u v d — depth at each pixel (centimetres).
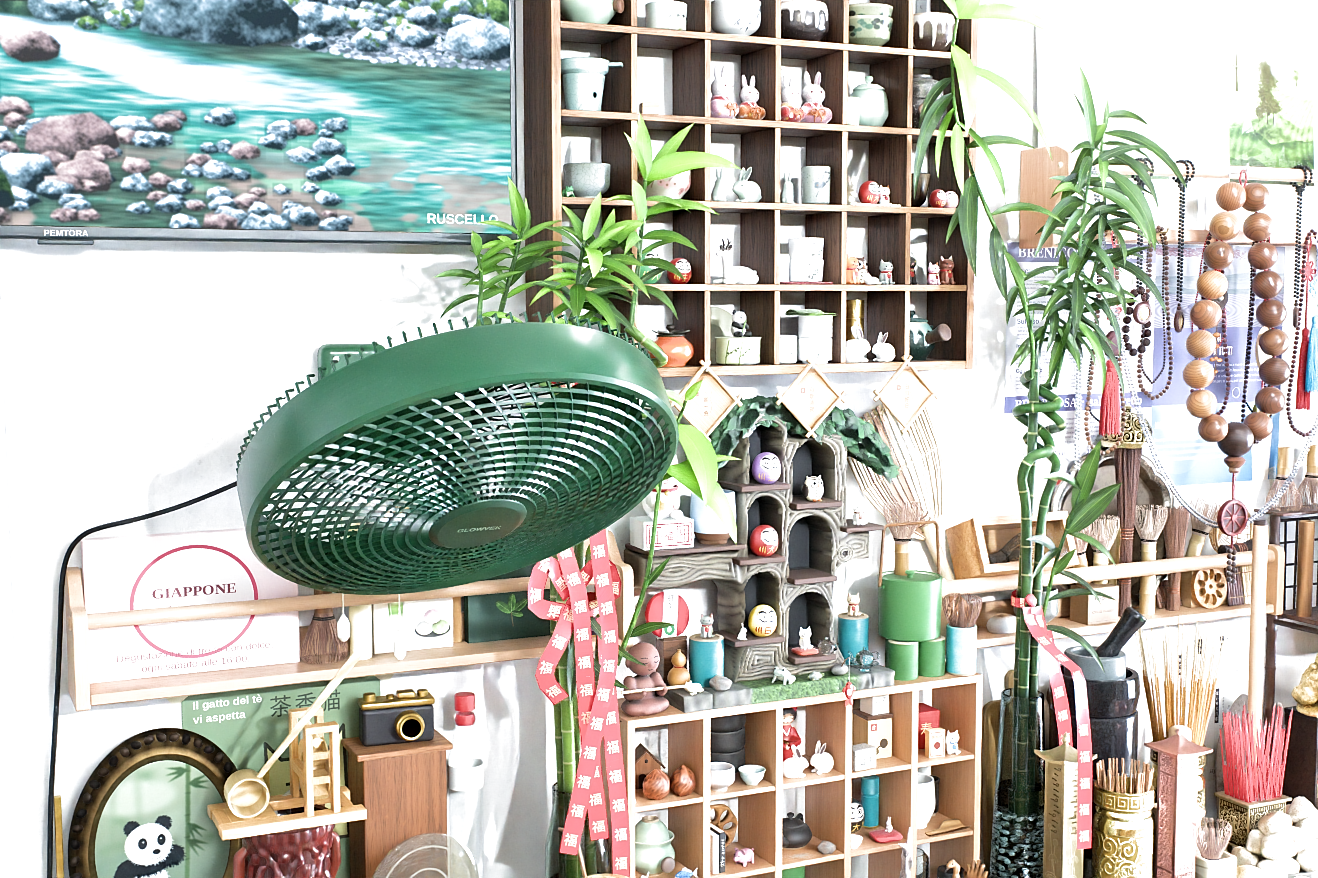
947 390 235.7
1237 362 260.9
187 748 187.0
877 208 215.9
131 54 175.7
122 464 184.7
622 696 215.9
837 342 215.8
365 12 186.7
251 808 182.2
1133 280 249.7
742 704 207.8
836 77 213.4
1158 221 245.2
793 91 210.0
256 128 182.3
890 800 225.6
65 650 183.6
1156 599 254.0
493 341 143.3
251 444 149.2
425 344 142.4
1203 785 241.9
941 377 235.1
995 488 241.1
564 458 154.0
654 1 200.6
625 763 201.2
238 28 180.5
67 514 182.5
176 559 184.3
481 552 165.7
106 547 180.7
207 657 186.7
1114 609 243.2
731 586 212.8
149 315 184.7
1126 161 225.0
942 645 223.3
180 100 178.3
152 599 183.4
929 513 234.3
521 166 203.4
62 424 181.5
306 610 195.7
